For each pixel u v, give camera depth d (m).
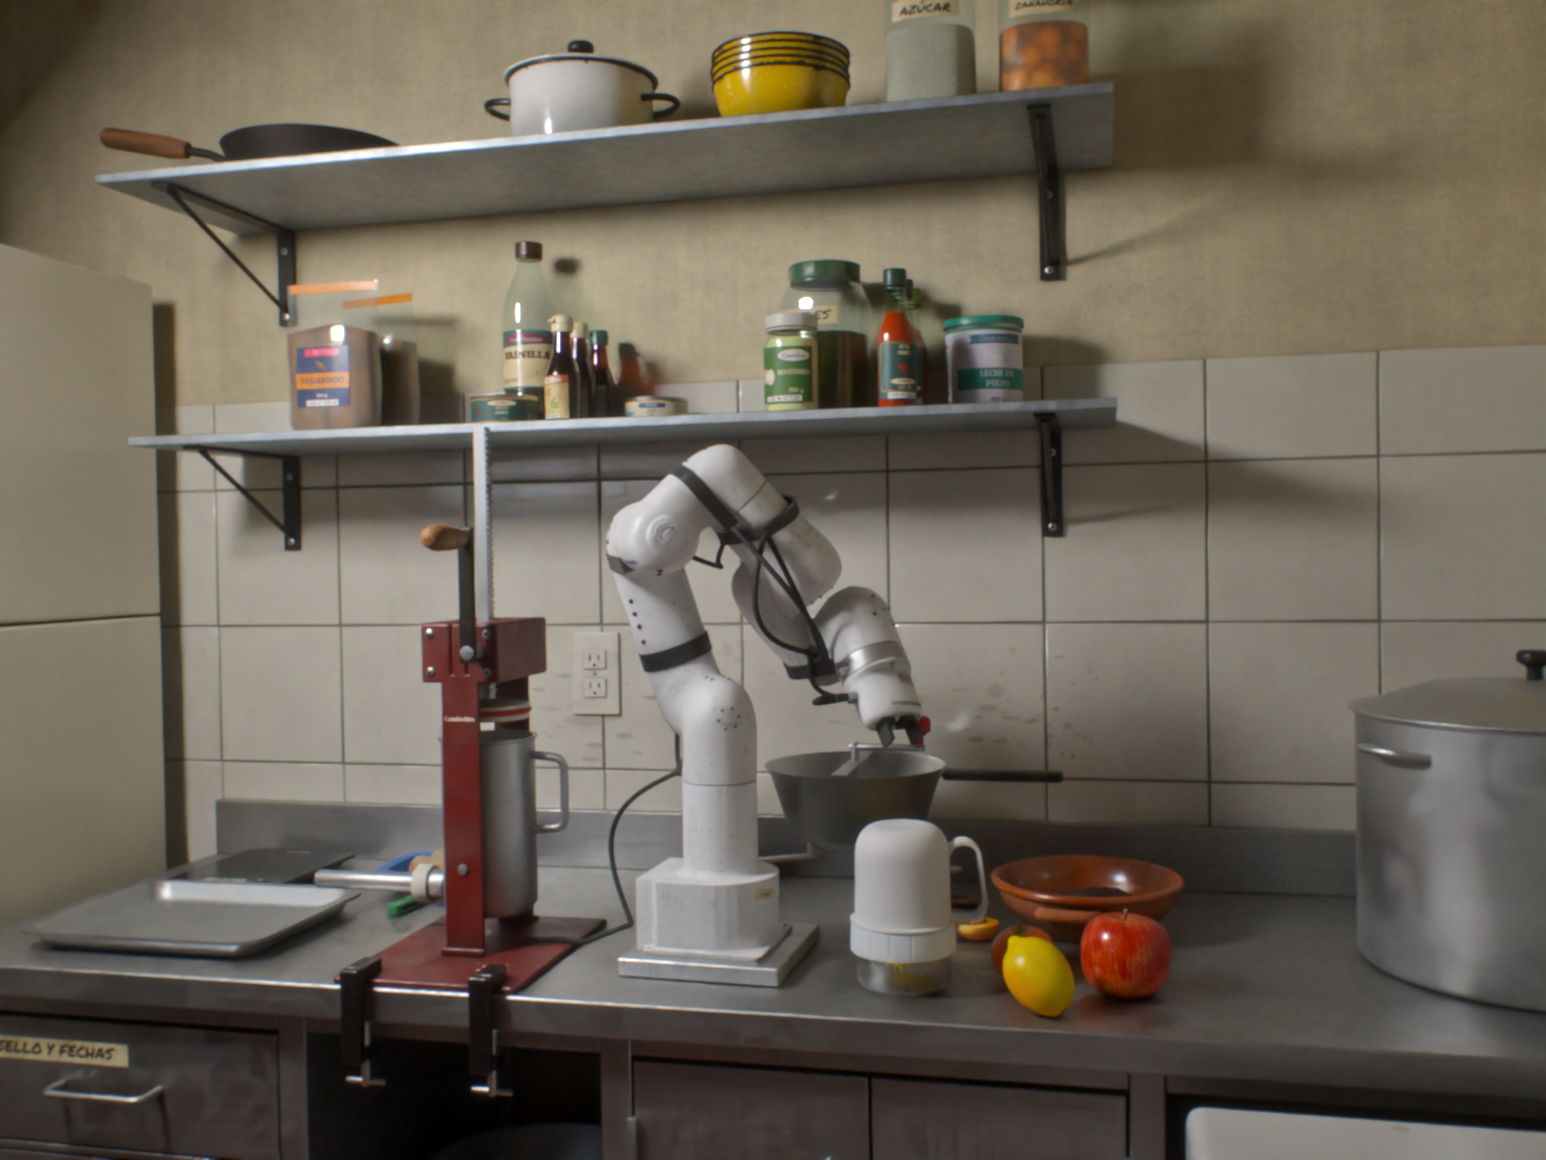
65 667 1.829
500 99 1.704
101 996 1.470
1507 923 1.274
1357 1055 1.183
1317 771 1.716
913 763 1.720
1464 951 1.300
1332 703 1.711
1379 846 1.389
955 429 1.756
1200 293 1.738
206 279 2.061
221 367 2.058
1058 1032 1.241
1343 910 1.632
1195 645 1.746
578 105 1.648
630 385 1.910
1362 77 1.688
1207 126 1.731
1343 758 1.709
